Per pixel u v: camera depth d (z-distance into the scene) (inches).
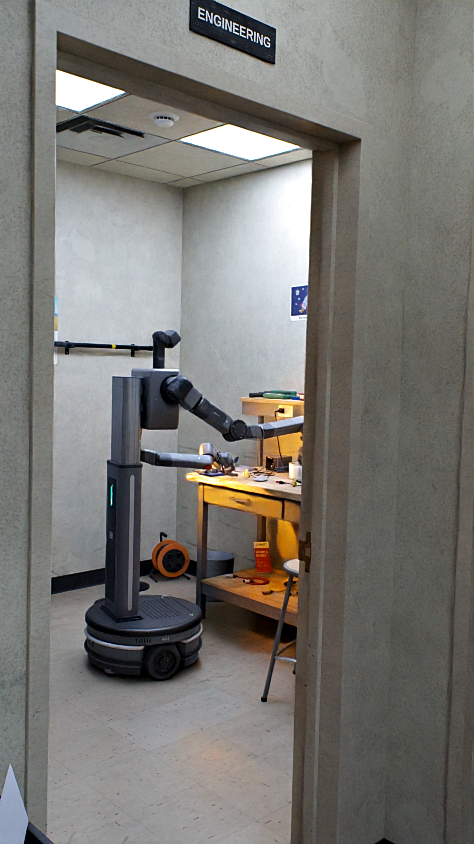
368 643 89.56
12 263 57.01
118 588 150.94
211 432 216.87
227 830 101.84
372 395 87.12
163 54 64.32
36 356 58.24
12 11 55.86
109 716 133.44
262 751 122.73
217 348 214.21
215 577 186.40
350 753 88.53
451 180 85.18
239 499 171.46
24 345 58.06
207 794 110.13
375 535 89.17
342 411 84.85
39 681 60.22
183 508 226.69
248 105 72.63
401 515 90.92
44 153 57.65
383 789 93.37
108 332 209.32
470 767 86.53
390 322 88.50
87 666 155.03
